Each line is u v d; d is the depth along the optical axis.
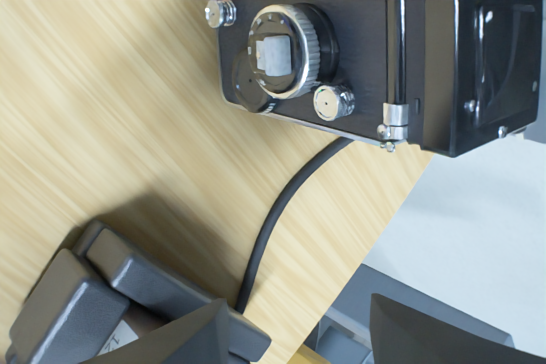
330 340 1.440
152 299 0.221
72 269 0.206
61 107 0.222
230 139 0.287
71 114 0.226
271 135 0.305
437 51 0.160
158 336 0.084
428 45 0.162
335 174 0.348
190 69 0.260
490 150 0.485
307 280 0.358
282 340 0.359
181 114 0.263
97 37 0.224
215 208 0.293
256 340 0.269
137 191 0.259
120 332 0.215
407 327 0.084
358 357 1.357
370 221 0.386
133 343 0.080
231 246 0.307
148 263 0.217
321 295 0.373
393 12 0.168
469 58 0.160
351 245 0.379
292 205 0.330
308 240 0.348
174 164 0.269
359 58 0.187
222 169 0.289
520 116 0.196
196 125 0.271
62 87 0.220
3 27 0.195
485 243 0.660
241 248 0.313
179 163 0.270
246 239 0.313
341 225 0.366
